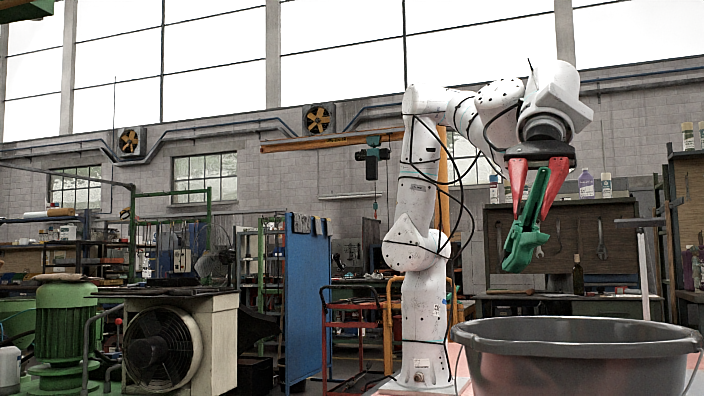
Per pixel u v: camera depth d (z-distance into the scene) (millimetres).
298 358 4486
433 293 1480
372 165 6752
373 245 8852
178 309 2020
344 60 10293
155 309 2073
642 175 8240
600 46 8743
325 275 5097
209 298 2018
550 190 837
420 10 9861
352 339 6401
